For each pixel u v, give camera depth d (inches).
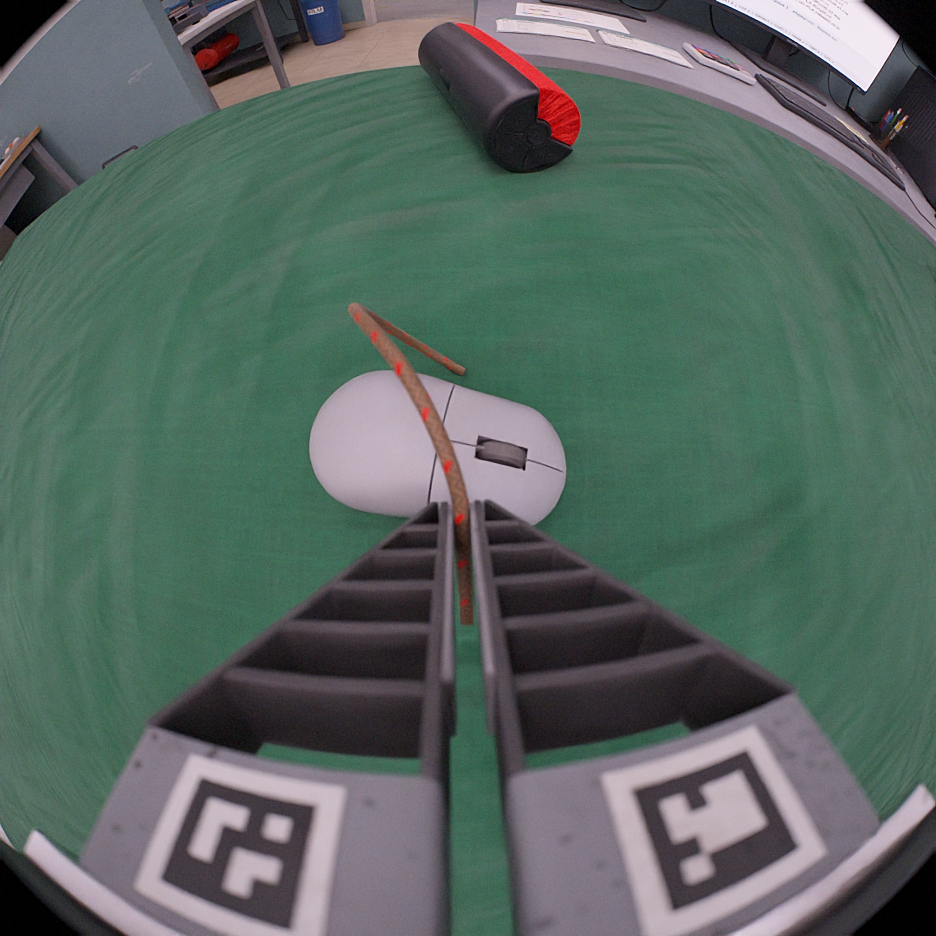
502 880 5.07
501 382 7.26
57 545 6.75
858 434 6.88
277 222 8.42
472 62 6.57
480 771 5.78
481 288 7.71
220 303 7.92
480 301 7.64
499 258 7.88
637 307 7.58
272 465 7.04
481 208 8.24
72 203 10.64
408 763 5.83
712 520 6.62
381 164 8.77
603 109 9.48
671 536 6.59
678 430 7.00
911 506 6.37
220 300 7.94
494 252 7.92
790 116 11.73
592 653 2.07
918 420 6.91
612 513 6.72
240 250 8.28
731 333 7.45
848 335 7.51
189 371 7.56
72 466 7.20
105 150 26.98
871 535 6.32
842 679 5.59
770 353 7.35
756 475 6.77
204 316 7.87
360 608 2.45
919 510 6.32
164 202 9.21
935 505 6.29
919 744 4.24
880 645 5.63
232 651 6.30
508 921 4.66
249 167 9.18
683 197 8.42
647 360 7.31
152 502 6.94
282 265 8.06
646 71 11.47
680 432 6.99
